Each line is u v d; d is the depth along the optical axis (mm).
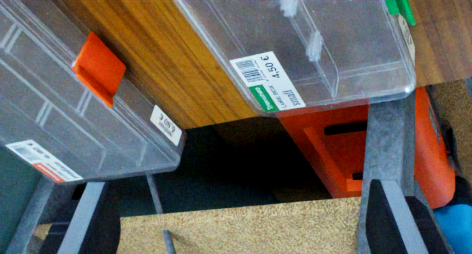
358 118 677
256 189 1112
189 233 510
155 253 572
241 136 997
